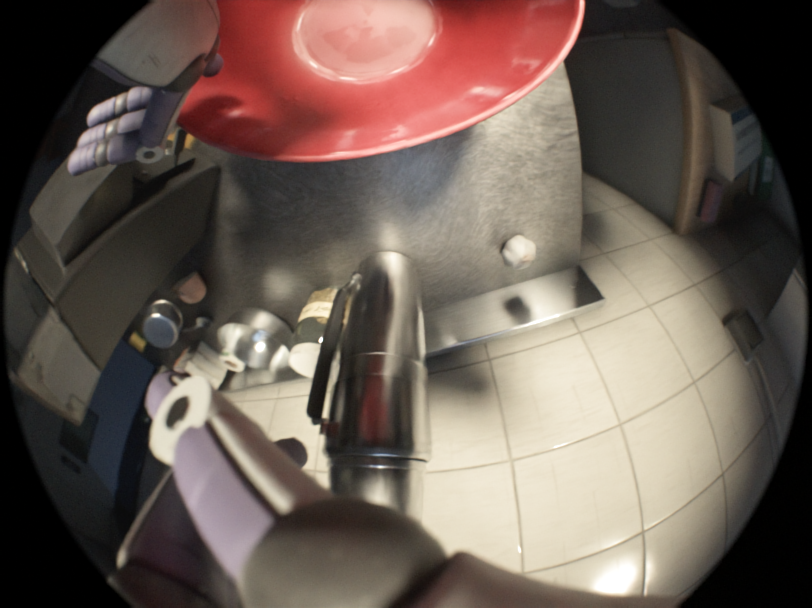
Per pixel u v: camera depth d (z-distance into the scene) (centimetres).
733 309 13.6
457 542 18.7
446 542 19.1
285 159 10.8
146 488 40.1
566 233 29.9
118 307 12.0
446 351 35.9
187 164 16.3
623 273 31.6
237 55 8.6
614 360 24.5
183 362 47.3
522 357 31.8
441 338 36.5
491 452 25.1
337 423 16.9
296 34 10.9
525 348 32.5
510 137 21.0
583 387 24.8
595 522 13.5
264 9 6.2
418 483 15.2
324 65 14.5
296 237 30.7
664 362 19.8
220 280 35.5
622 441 17.9
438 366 36.8
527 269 35.3
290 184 25.0
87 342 7.5
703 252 22.4
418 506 14.1
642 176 33.2
